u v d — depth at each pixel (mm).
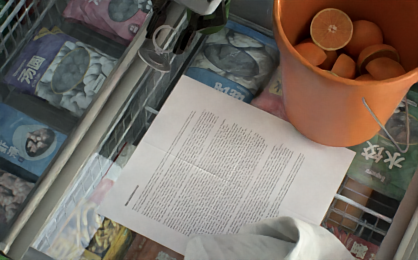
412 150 1802
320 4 1605
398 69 1562
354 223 1952
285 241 1540
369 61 1603
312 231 1548
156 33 1415
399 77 1393
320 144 1650
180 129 1658
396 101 1514
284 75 1542
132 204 1590
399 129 1831
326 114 1522
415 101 1864
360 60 1601
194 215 1583
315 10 1613
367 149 1797
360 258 1741
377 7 1602
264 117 1672
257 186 1610
